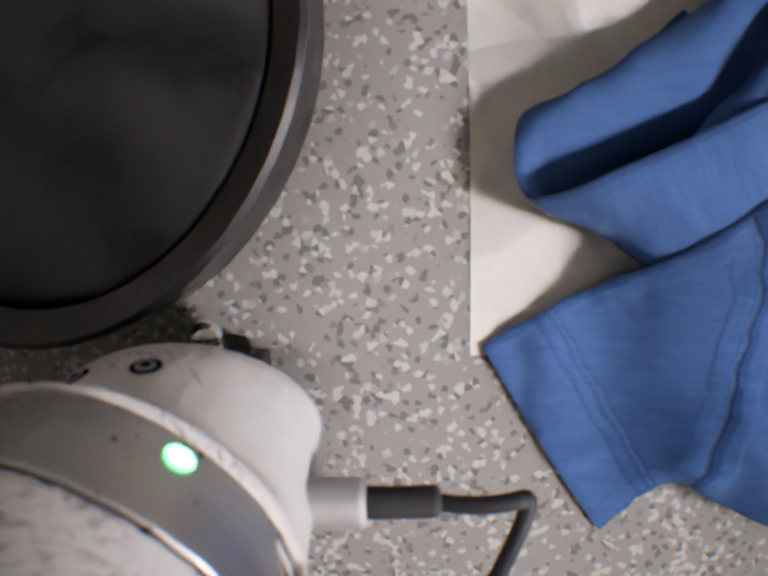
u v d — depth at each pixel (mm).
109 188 162
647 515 176
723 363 155
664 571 178
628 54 143
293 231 175
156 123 158
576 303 163
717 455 153
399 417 179
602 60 159
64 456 74
